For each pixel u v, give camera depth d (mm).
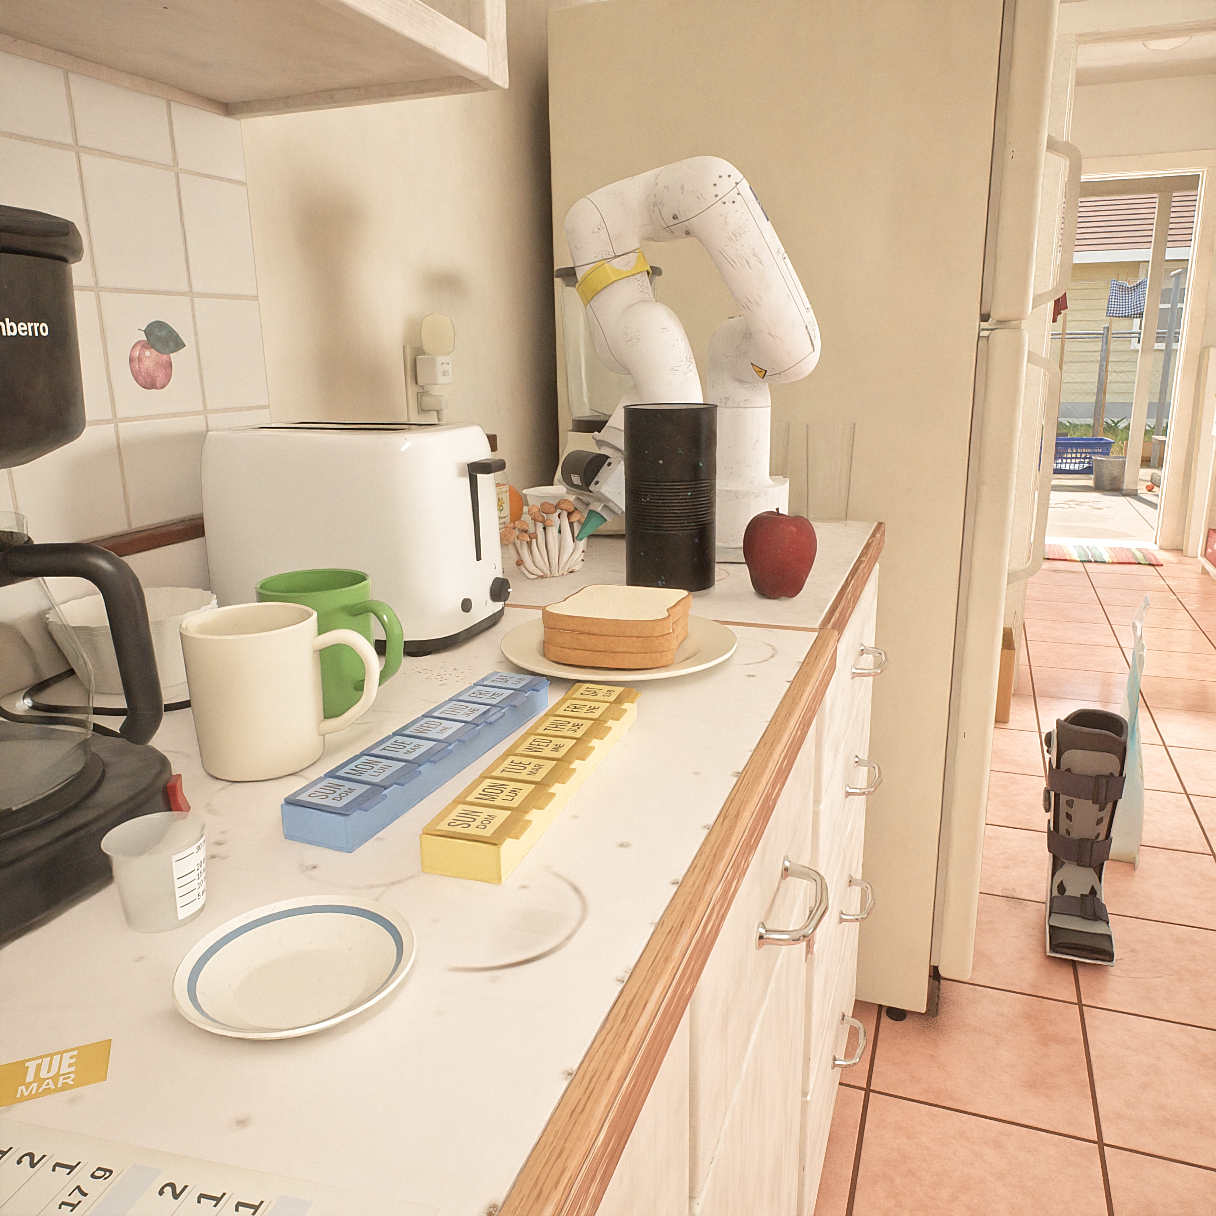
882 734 1628
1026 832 2421
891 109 1398
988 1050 1681
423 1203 308
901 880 1680
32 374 433
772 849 709
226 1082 361
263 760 606
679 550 1036
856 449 1530
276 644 592
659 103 1503
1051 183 2944
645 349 1092
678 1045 484
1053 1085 1600
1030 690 3395
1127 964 1906
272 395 1079
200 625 632
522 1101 349
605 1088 355
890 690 1606
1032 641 3944
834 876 1190
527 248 1648
